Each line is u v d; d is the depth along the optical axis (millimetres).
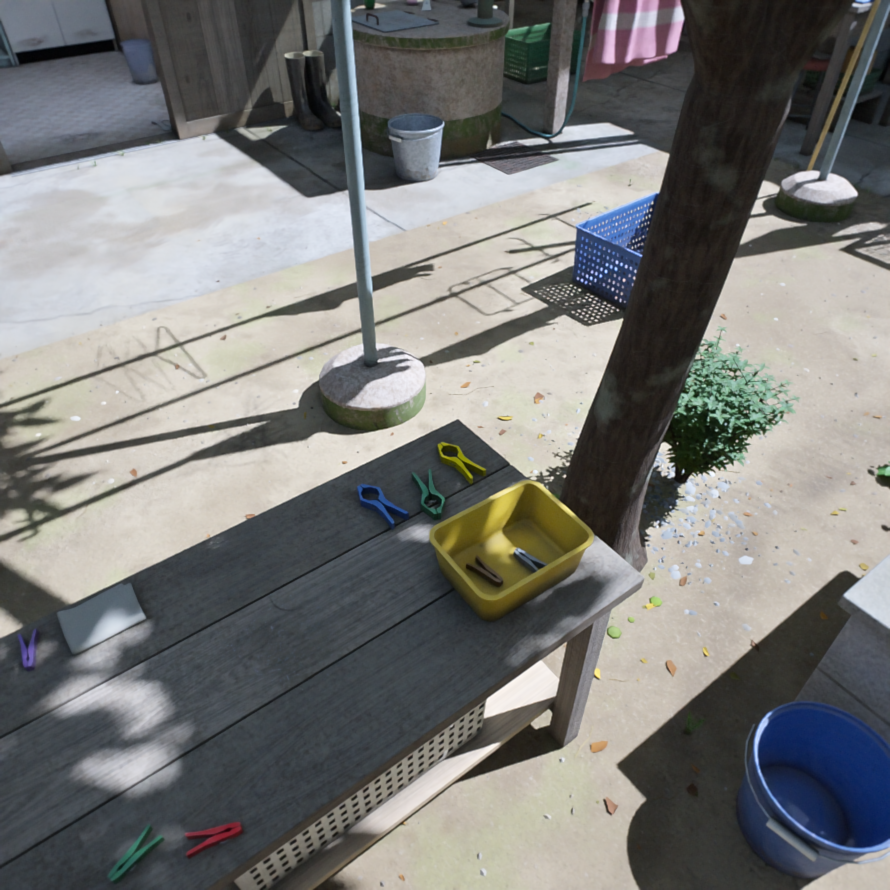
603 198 3487
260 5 3937
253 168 3753
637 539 1766
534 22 6333
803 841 1138
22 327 2603
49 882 776
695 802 1370
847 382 2376
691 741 1459
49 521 1899
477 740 1336
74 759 876
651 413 1421
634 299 1295
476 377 2387
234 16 3887
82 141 4034
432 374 2398
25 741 893
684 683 1556
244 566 1100
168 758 878
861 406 2281
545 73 4951
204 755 881
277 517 1176
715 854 1302
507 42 4879
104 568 1783
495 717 1370
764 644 1629
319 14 4187
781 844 1206
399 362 2224
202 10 3779
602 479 1567
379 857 1295
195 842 807
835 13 910
